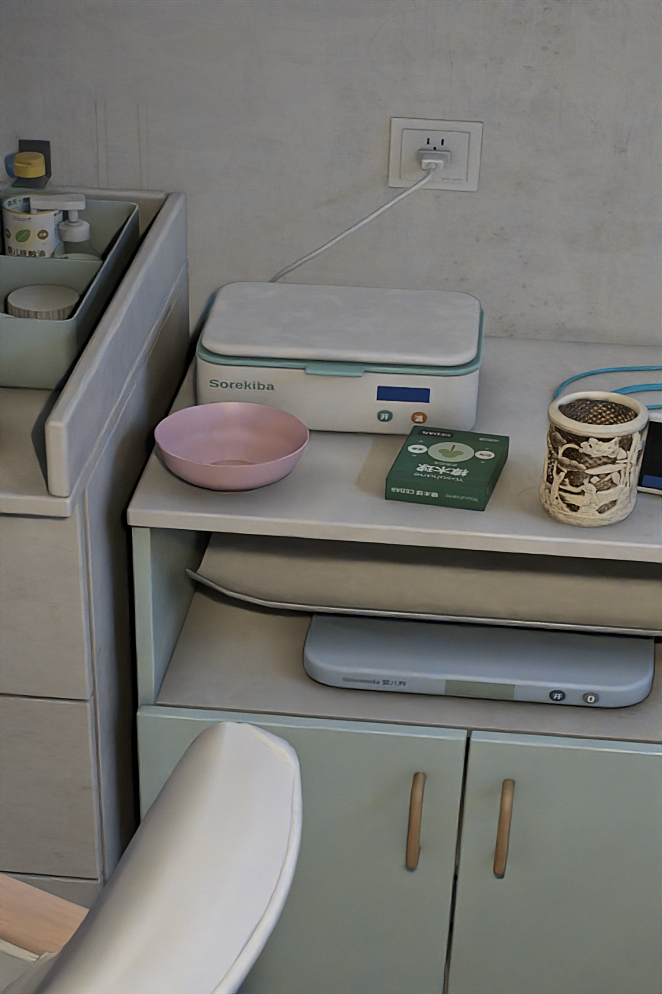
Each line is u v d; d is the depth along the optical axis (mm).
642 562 2270
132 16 2125
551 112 2140
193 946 1348
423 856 2173
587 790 2095
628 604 2198
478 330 2079
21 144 2219
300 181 2215
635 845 2133
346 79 2142
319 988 2310
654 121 2134
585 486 1903
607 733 2081
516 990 2279
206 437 2025
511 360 2227
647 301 2258
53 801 2085
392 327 2069
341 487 1989
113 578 2037
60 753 2045
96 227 2204
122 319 1952
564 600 2202
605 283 2250
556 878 2172
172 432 2000
